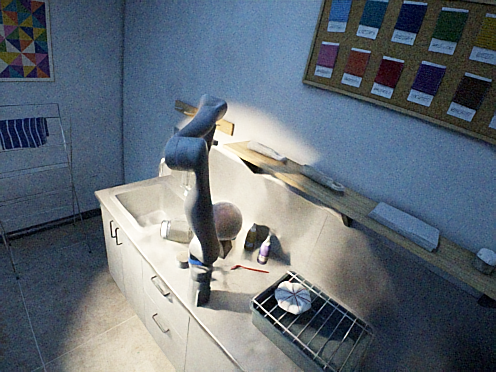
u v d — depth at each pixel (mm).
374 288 1064
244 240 1483
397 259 969
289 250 1354
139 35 1915
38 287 1819
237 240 1471
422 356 967
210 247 874
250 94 1297
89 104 2172
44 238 2267
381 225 823
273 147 1278
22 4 1500
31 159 2007
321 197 931
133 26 1951
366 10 819
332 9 897
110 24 1984
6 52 1563
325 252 1201
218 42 1360
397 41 786
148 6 1744
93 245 2344
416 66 769
